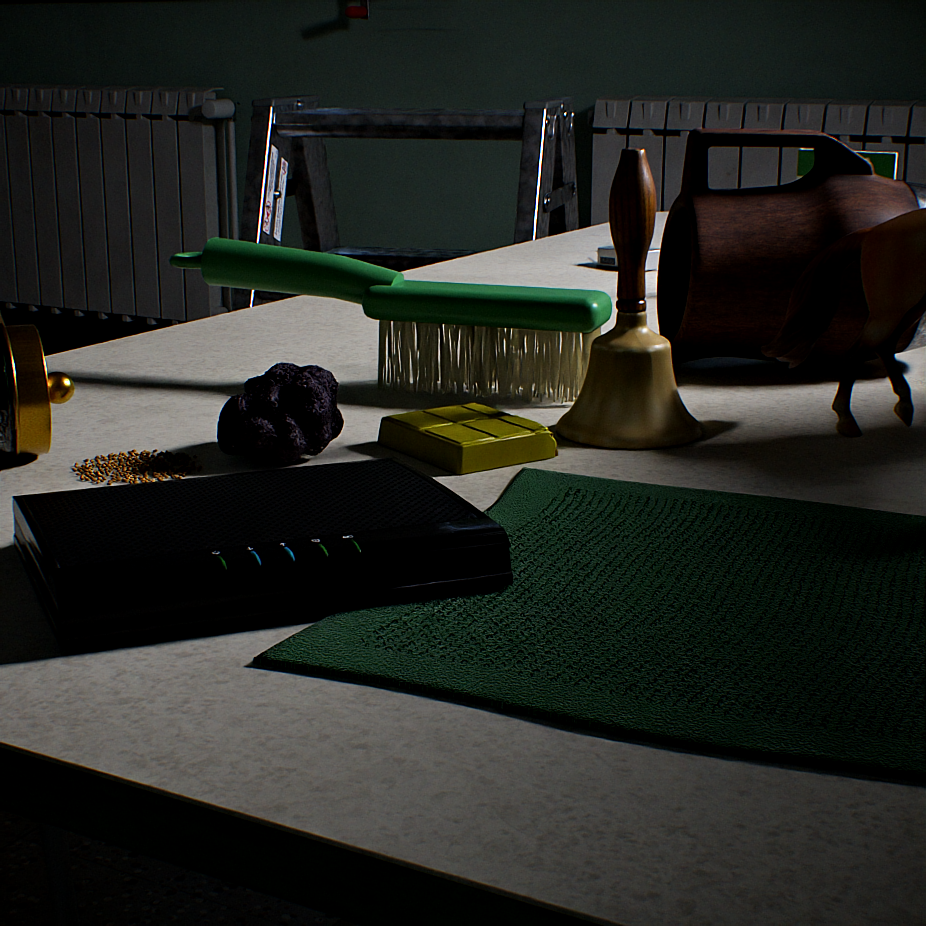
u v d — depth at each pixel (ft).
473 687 1.773
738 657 1.863
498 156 11.446
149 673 1.834
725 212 3.346
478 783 1.563
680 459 2.758
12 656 1.885
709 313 3.343
